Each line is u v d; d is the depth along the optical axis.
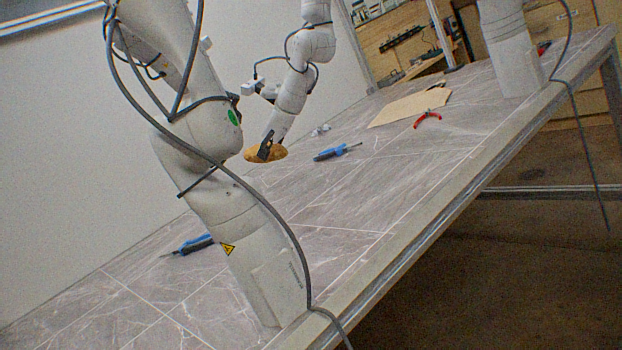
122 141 1.393
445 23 2.420
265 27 1.725
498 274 1.678
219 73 1.600
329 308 0.611
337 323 0.567
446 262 1.896
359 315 0.657
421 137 1.089
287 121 1.114
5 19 3.224
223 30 1.616
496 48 1.019
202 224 1.260
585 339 1.262
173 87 0.941
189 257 1.041
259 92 1.126
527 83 1.021
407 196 0.803
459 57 2.719
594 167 2.067
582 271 1.503
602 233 1.632
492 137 0.881
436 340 1.510
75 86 1.319
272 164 1.583
